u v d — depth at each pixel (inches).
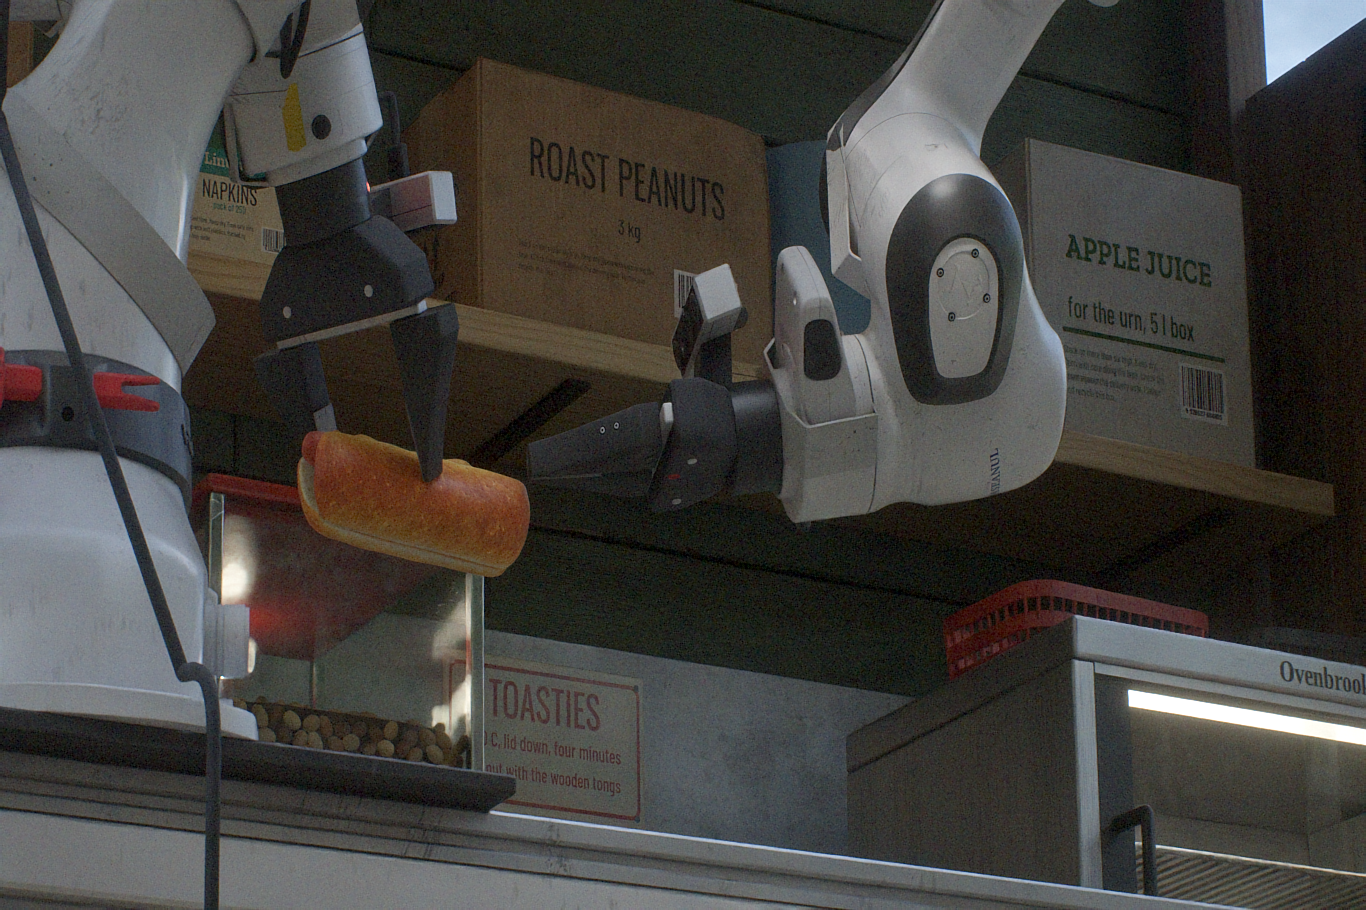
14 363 57.66
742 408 88.90
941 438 89.12
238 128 85.94
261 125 85.26
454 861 55.90
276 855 54.49
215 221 127.90
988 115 92.16
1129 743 125.95
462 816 56.66
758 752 143.46
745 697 143.69
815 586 146.97
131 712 53.10
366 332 128.55
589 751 139.57
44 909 52.98
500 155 132.97
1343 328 151.03
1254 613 153.27
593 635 141.37
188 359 60.25
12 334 58.06
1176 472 144.41
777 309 89.90
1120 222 147.27
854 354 89.28
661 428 87.83
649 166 136.21
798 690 144.99
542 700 139.01
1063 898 61.82
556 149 134.24
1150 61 161.59
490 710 137.81
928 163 88.33
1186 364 147.28
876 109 91.50
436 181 87.97
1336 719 131.32
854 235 89.93
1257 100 157.79
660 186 136.27
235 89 82.09
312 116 85.03
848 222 90.07
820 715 145.26
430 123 136.37
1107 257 146.57
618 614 142.13
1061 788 125.08
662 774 141.08
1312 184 153.81
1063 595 130.46
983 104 91.83
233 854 54.16
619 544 143.45
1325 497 148.01
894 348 88.55
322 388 88.33
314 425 87.96
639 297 134.77
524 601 140.16
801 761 144.37
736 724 143.22
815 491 88.87
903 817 133.81
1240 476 146.01
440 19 143.75
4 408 57.25
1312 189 153.78
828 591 147.24
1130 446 143.53
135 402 57.56
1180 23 162.94
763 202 138.63
